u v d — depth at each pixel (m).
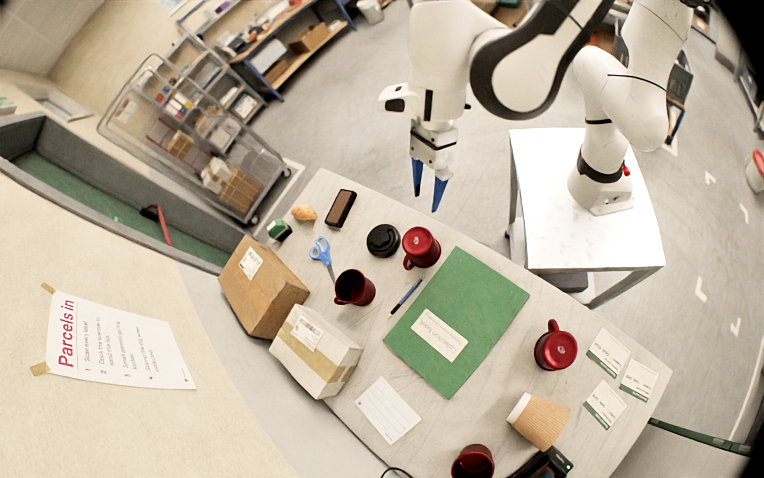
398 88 0.351
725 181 0.535
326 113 2.611
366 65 2.667
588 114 0.363
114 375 0.291
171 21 1.969
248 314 0.754
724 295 0.497
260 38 2.490
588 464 0.327
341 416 0.644
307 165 2.416
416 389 0.588
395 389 0.611
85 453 0.145
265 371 0.663
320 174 0.991
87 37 1.239
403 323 0.645
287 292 0.748
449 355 0.568
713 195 0.632
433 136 0.374
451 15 0.217
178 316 0.591
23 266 0.230
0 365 0.094
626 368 0.365
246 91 3.353
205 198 1.946
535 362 0.485
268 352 0.771
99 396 0.236
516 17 1.664
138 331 0.425
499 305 0.553
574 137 0.603
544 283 0.531
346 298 0.715
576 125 1.348
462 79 0.294
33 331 0.189
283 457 0.410
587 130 0.394
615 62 0.238
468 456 0.470
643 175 1.021
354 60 2.841
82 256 0.429
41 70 0.866
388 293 0.708
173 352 0.462
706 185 0.680
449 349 0.573
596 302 0.837
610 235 0.490
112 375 0.287
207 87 2.648
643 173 1.023
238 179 2.142
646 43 0.140
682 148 0.830
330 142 2.386
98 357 0.287
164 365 0.410
